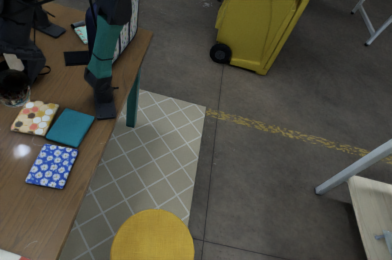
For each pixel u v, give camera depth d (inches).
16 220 27.87
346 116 97.10
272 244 62.86
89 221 56.69
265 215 66.82
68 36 46.06
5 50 22.44
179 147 72.71
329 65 114.97
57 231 28.10
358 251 66.77
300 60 112.20
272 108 90.81
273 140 82.27
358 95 106.63
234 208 66.03
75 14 50.02
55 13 48.90
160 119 76.97
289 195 71.85
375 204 62.52
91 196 59.84
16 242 26.77
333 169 80.77
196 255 57.66
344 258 64.84
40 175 30.60
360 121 97.22
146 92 81.97
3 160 31.19
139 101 79.21
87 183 31.81
